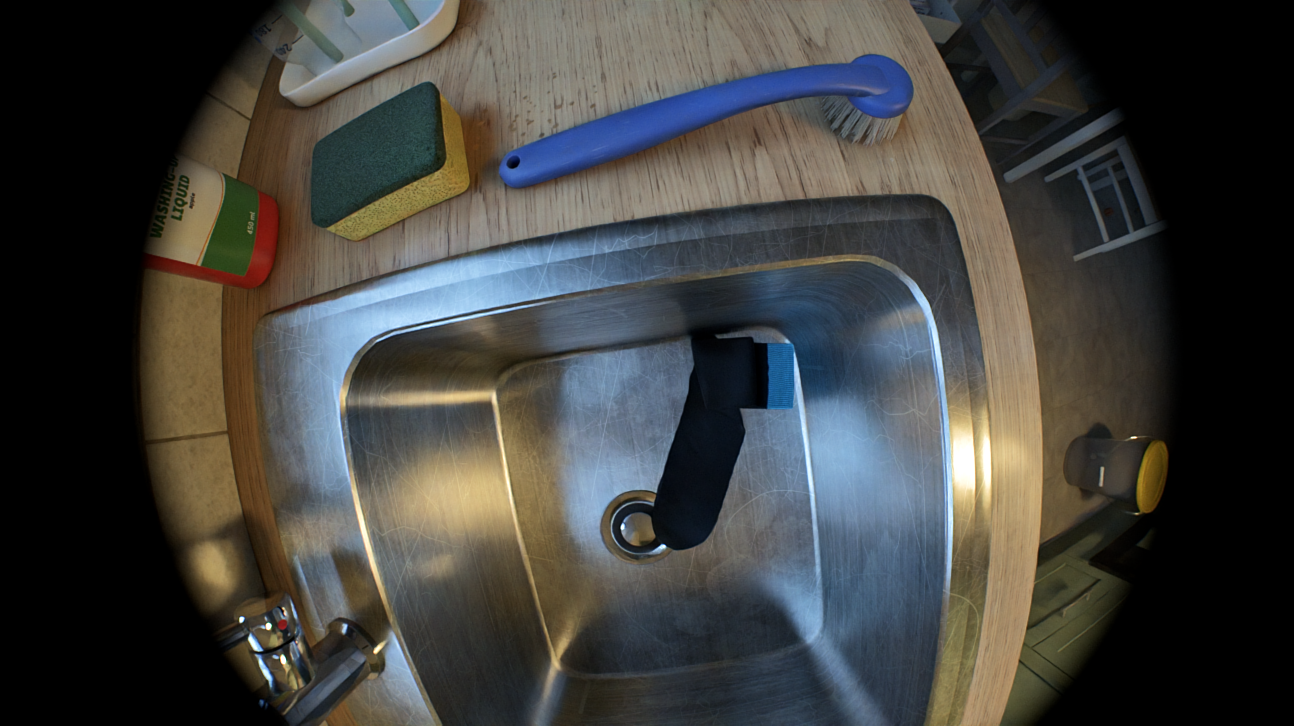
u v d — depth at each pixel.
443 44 0.172
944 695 0.150
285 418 0.161
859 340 0.227
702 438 0.323
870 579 0.233
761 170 0.166
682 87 0.168
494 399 0.330
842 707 0.229
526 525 0.327
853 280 0.189
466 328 0.182
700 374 0.318
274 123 0.173
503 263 0.162
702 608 0.322
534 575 0.325
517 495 0.329
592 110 0.168
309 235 0.168
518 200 0.166
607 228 0.161
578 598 0.324
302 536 0.158
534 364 0.334
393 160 0.135
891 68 0.131
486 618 0.242
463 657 0.201
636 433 0.330
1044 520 1.030
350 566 0.157
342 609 0.156
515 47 0.171
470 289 0.162
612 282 0.162
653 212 0.165
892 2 0.171
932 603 0.164
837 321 0.242
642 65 0.169
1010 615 0.154
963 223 0.164
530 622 0.305
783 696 0.262
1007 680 0.151
